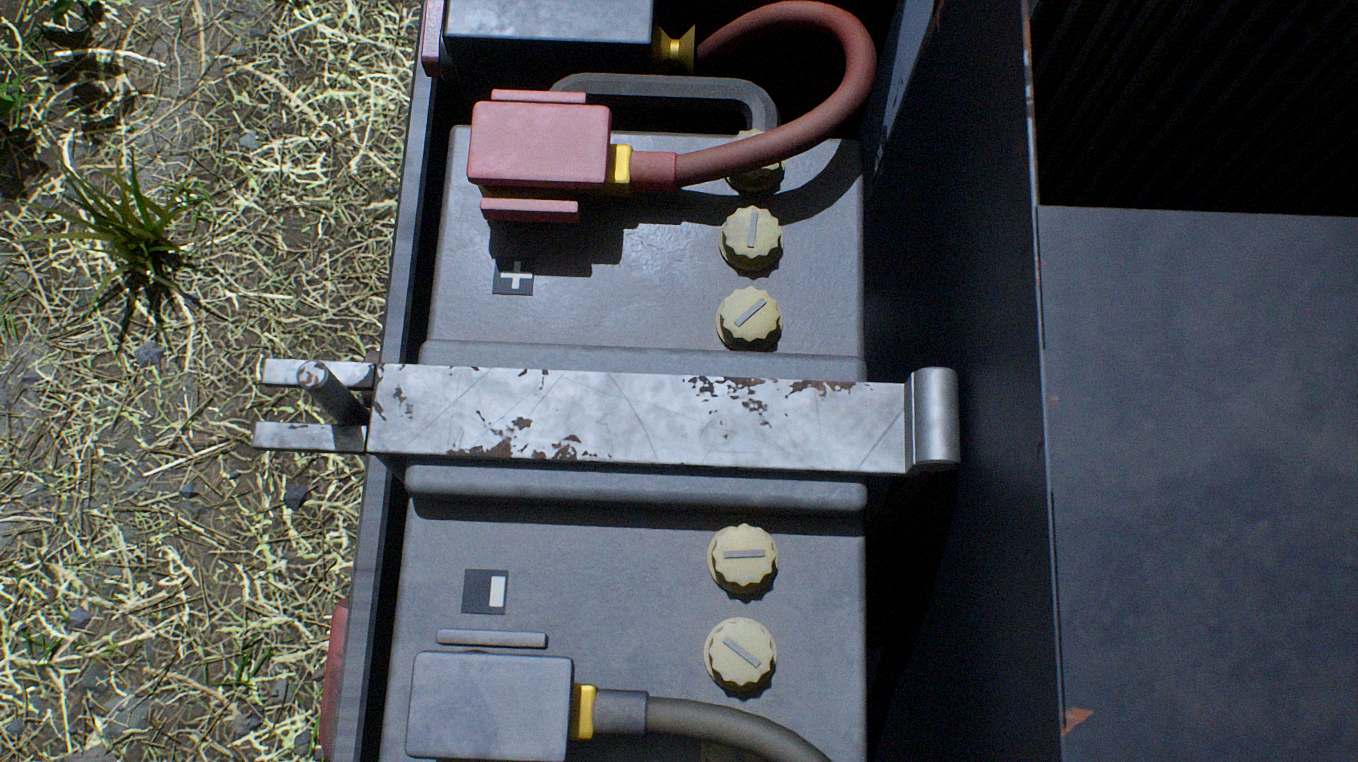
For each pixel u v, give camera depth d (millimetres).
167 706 909
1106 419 238
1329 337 243
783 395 318
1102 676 223
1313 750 219
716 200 354
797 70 505
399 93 1072
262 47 1087
